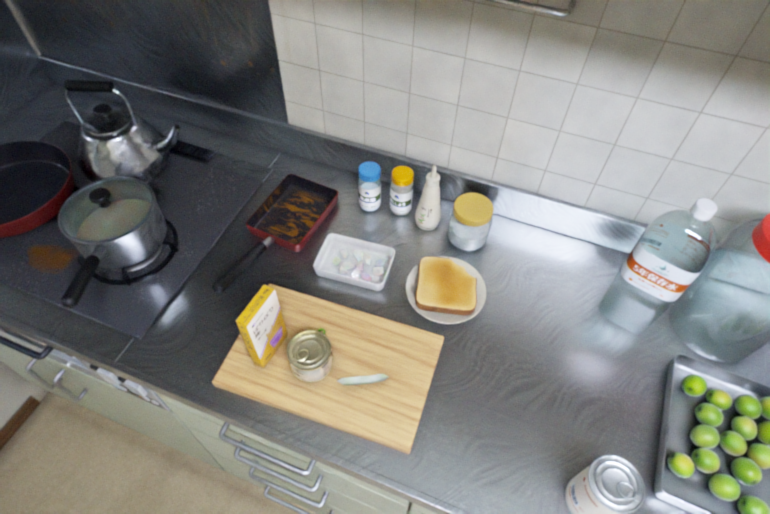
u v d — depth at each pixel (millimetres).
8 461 1599
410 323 965
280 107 1161
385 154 1132
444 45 895
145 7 1088
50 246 1050
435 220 1082
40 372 1387
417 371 884
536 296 1009
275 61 1065
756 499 750
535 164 1014
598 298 1010
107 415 1536
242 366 883
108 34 1193
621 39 778
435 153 1090
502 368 913
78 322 951
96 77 1311
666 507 777
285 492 1117
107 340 930
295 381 868
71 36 1247
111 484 1564
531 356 929
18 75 1306
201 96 1234
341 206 1147
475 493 783
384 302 993
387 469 802
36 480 1567
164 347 923
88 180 1169
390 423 827
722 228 962
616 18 758
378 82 1007
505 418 857
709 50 744
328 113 1119
